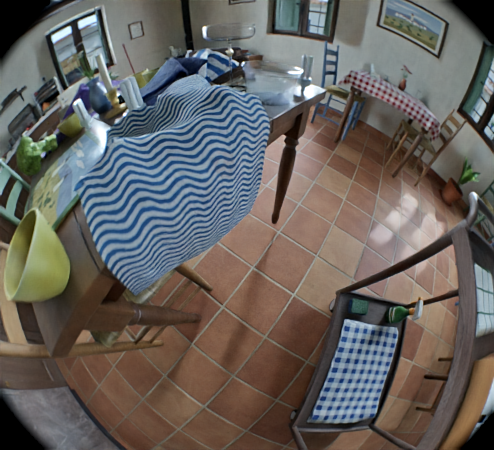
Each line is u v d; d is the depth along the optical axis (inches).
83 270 4.95
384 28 20.98
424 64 22.23
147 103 10.64
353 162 52.83
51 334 3.19
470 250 5.26
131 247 5.93
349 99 41.07
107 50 38.01
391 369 19.07
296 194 44.55
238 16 45.71
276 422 19.18
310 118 67.62
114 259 5.43
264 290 33.01
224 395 22.46
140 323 11.85
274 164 50.09
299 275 34.46
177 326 28.94
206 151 7.50
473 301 3.80
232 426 18.61
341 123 50.01
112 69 49.50
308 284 33.52
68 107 14.33
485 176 26.52
